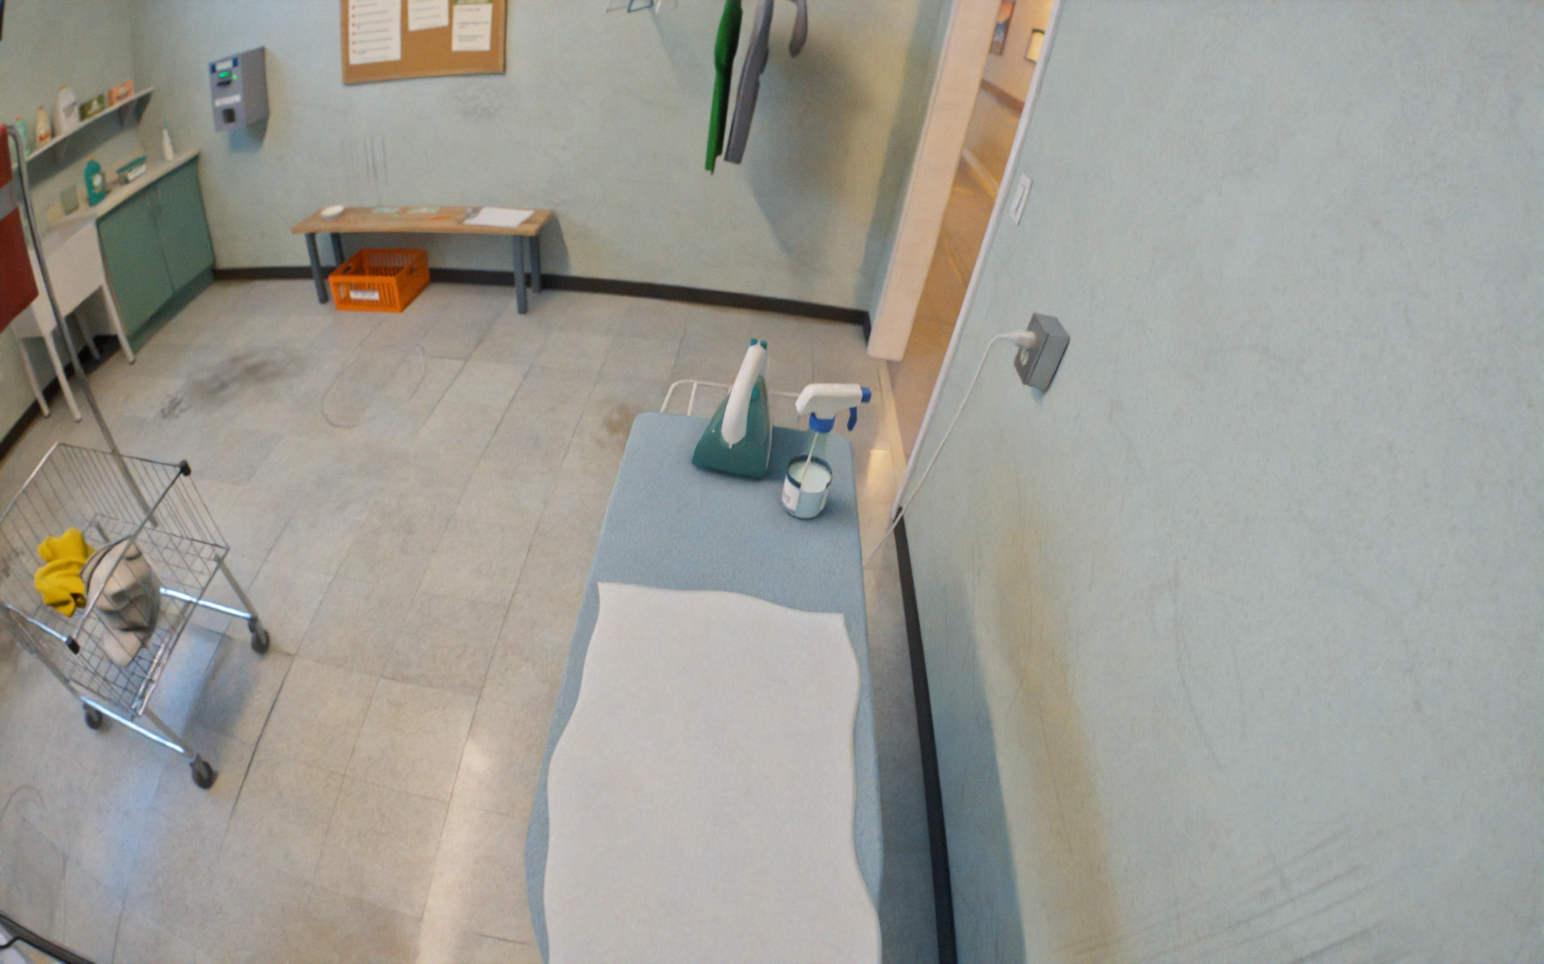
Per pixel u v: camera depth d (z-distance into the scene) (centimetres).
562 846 57.8
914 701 175.8
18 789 78.2
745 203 285.4
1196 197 76.0
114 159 198.8
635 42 231.8
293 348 250.2
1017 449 134.1
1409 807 34.6
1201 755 65.7
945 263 415.1
